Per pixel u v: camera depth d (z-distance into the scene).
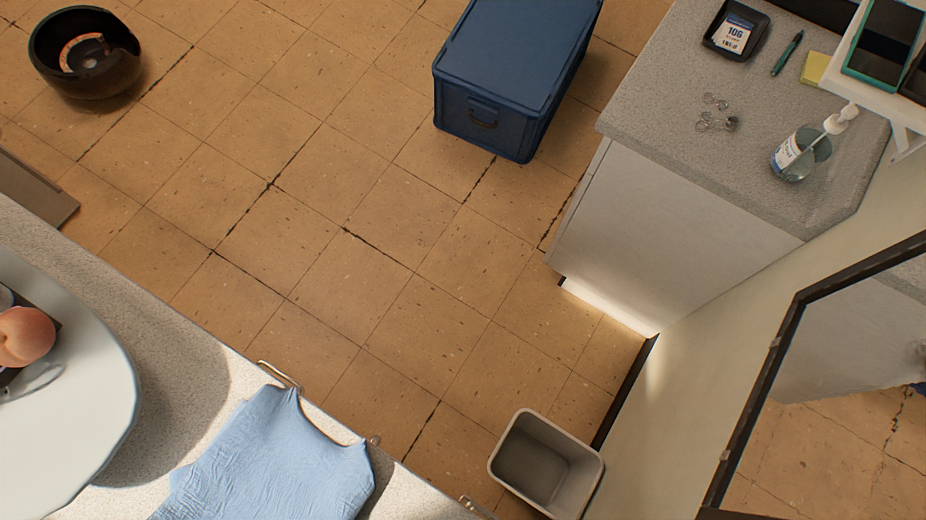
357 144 2.117
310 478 0.873
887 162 0.969
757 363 0.987
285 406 0.912
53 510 0.773
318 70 2.222
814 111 1.149
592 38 2.316
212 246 1.964
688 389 1.245
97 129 2.102
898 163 0.928
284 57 2.237
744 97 1.155
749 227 1.146
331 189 2.052
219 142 2.101
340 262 1.960
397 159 2.101
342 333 1.877
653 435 1.291
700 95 1.154
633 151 1.151
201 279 1.924
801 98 1.158
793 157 1.030
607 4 2.376
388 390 1.820
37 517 0.768
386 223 2.014
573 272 1.798
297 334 1.871
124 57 2.006
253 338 1.862
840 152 1.116
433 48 2.275
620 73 2.262
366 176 2.074
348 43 2.269
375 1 2.344
